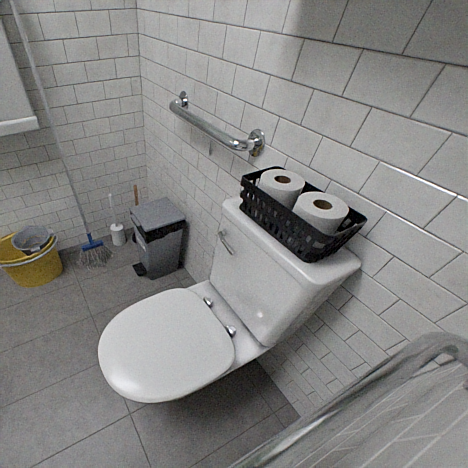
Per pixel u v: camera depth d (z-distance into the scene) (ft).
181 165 4.046
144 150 5.109
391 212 1.748
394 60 1.458
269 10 1.971
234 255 2.647
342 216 1.741
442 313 1.697
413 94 1.440
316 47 1.781
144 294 5.062
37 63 3.500
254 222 2.274
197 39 2.750
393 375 1.017
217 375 2.550
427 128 1.440
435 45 1.304
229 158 2.992
